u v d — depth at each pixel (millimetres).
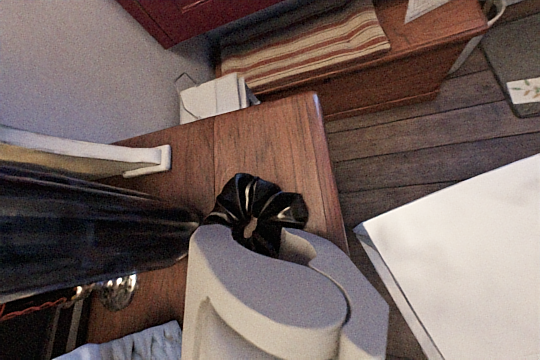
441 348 251
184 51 935
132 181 375
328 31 905
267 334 77
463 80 1107
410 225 289
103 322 320
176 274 299
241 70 1020
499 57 1077
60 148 292
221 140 331
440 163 1047
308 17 962
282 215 245
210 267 105
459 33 755
